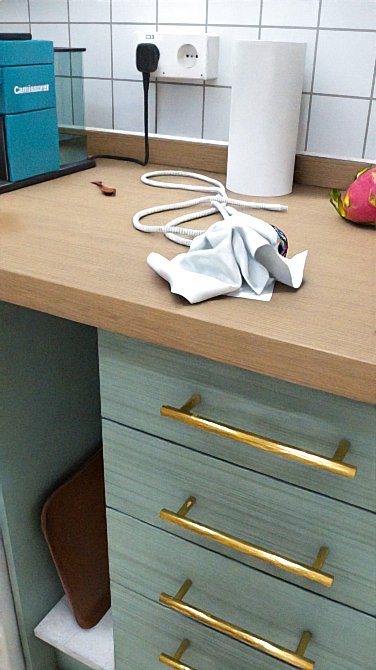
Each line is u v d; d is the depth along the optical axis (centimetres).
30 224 79.6
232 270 58.4
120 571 83.0
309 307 57.9
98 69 115.7
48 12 115.8
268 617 72.3
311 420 58.0
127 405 69.3
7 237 74.5
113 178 105.0
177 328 56.6
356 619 65.5
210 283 58.0
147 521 75.9
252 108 90.7
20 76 90.7
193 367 62.4
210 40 99.7
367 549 61.0
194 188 97.8
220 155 109.9
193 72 102.1
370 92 94.3
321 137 100.8
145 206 88.9
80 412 103.7
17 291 65.0
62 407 98.5
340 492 59.8
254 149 93.2
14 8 119.1
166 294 59.7
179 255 64.5
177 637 83.0
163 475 71.0
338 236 78.5
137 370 66.3
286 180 96.7
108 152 121.1
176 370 63.7
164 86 110.6
